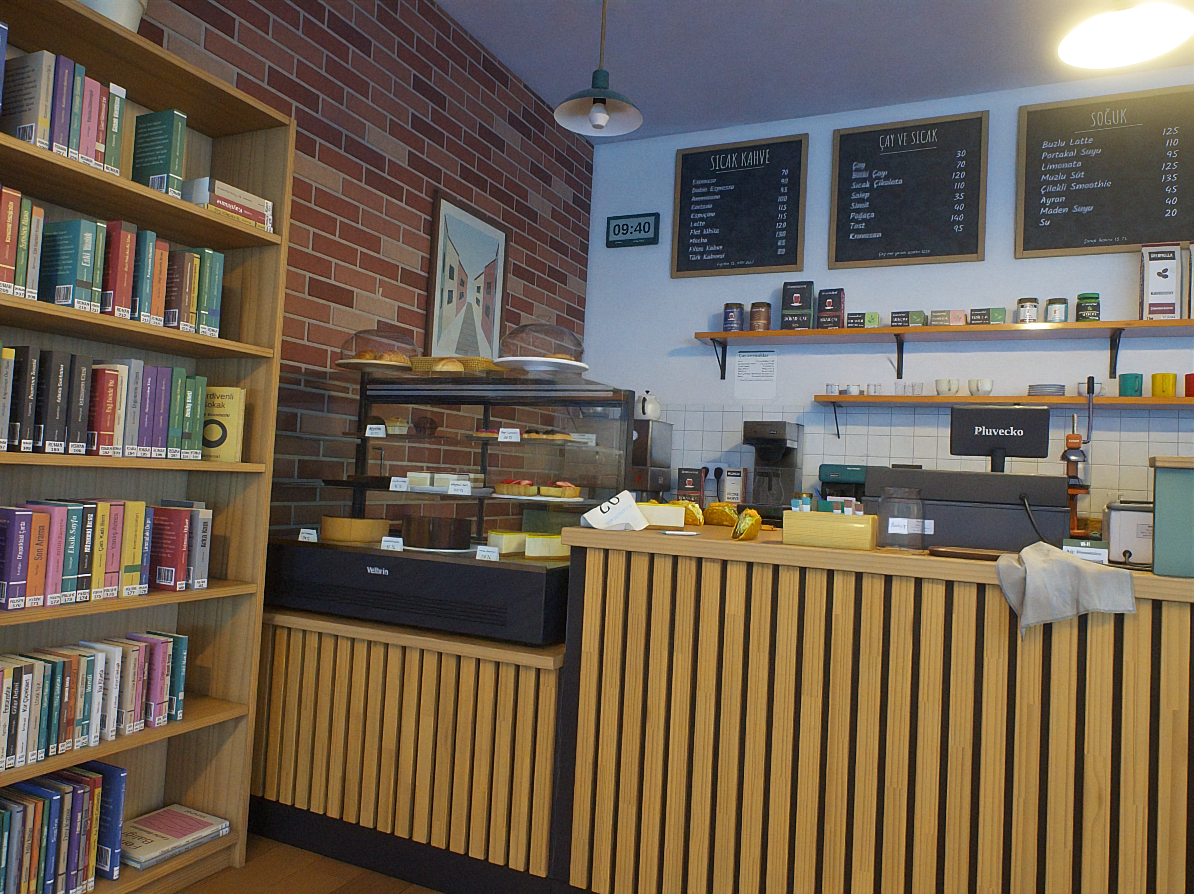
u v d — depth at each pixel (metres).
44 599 1.686
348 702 2.194
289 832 2.253
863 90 3.774
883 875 1.612
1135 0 1.756
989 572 1.542
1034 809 1.513
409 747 2.092
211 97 2.049
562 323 4.273
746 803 1.731
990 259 3.687
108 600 1.791
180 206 1.907
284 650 2.285
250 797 2.319
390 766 2.113
